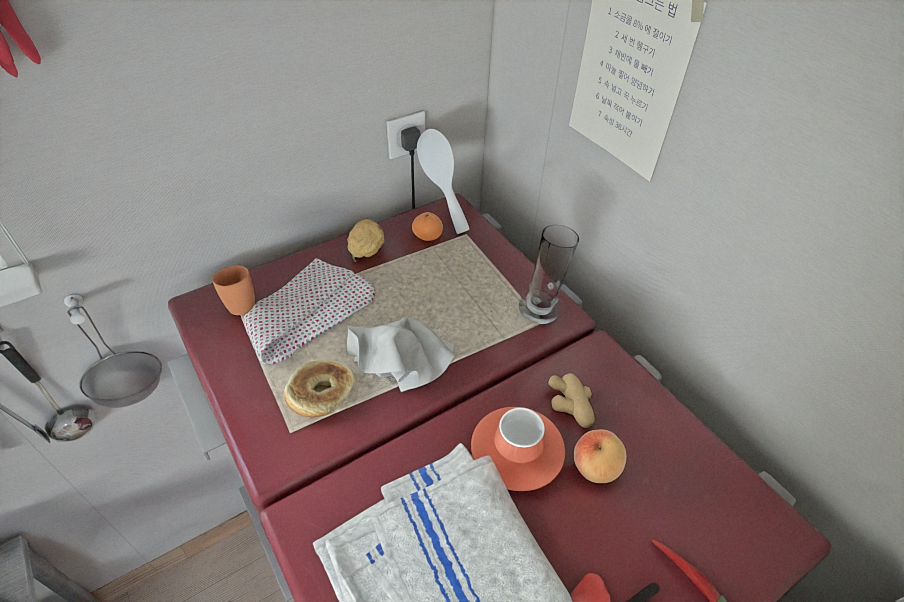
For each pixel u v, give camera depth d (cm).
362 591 69.8
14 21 70.9
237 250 113.2
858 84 63.6
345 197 119.6
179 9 82.3
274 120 100.6
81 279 99.4
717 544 77.1
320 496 80.2
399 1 99.5
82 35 78.0
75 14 76.2
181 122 92.2
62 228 92.4
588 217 111.0
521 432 85.3
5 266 91.5
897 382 72.8
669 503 80.8
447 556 72.0
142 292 107.5
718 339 95.1
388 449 85.3
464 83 118.0
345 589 69.8
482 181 139.0
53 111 81.7
